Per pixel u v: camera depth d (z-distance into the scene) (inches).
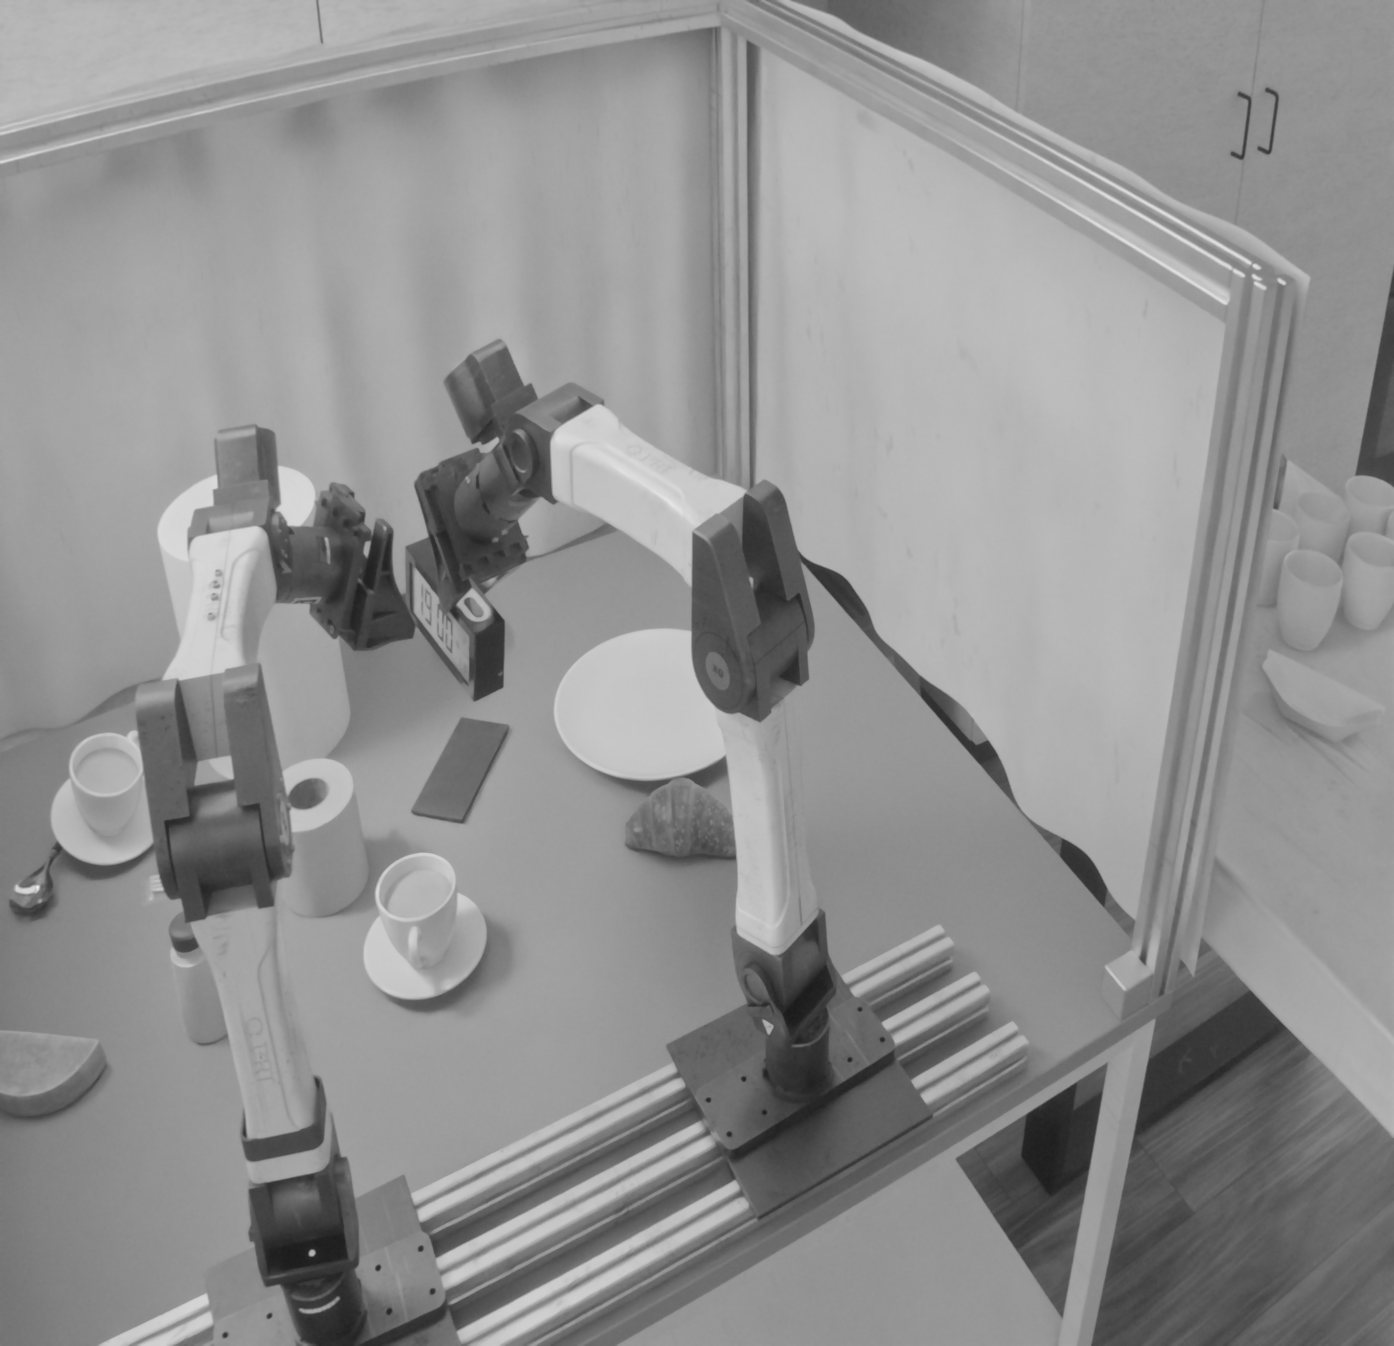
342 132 64.19
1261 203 106.24
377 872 60.73
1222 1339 80.60
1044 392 56.68
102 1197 47.89
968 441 64.17
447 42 62.82
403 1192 47.16
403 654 72.53
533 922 58.87
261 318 66.08
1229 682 49.64
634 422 80.18
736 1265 47.86
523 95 68.22
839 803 64.86
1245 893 62.34
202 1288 45.57
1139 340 51.02
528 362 74.37
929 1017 53.99
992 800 65.25
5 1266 45.50
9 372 59.69
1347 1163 89.76
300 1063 39.62
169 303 62.73
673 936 58.53
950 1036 54.76
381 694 70.01
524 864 61.39
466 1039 54.15
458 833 62.71
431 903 55.59
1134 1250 85.13
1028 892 60.90
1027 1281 72.89
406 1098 51.95
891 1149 51.03
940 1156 52.93
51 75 57.36
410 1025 54.54
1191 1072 93.71
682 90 72.63
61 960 56.11
